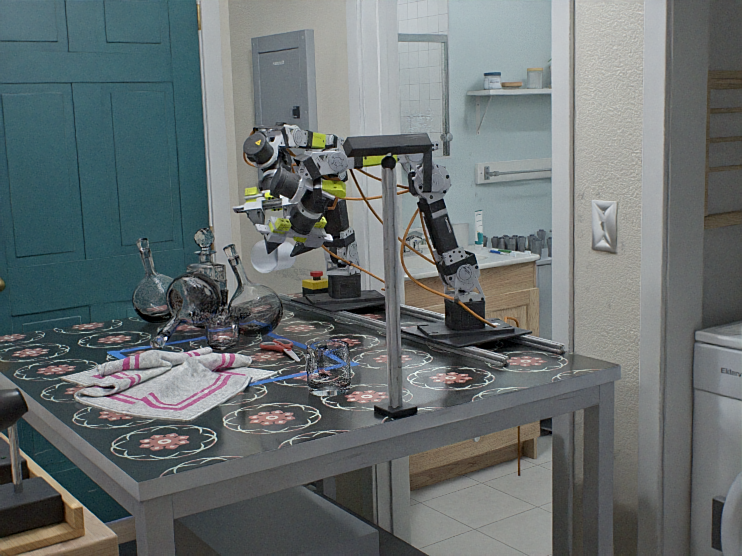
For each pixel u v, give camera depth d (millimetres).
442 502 3661
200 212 3615
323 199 2176
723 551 2147
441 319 2578
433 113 4020
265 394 1974
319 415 1825
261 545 2358
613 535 2344
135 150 3446
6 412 1280
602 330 2294
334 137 2637
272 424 1781
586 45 2230
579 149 2285
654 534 2219
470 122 4316
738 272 2384
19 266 3265
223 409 1882
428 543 3318
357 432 1740
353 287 2773
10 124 3191
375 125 2992
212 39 3546
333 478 3179
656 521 2210
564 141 2298
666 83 2051
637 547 2266
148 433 1752
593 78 2225
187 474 1563
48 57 3234
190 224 3598
